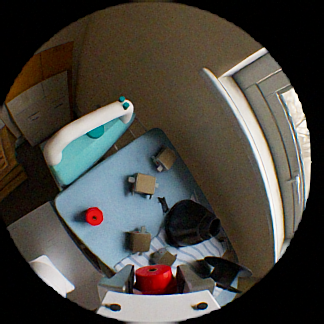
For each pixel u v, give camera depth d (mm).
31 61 358
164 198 382
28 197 802
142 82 454
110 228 304
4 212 625
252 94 336
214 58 248
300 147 286
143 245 301
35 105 624
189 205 370
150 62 378
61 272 231
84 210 287
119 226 316
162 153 383
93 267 280
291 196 362
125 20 303
